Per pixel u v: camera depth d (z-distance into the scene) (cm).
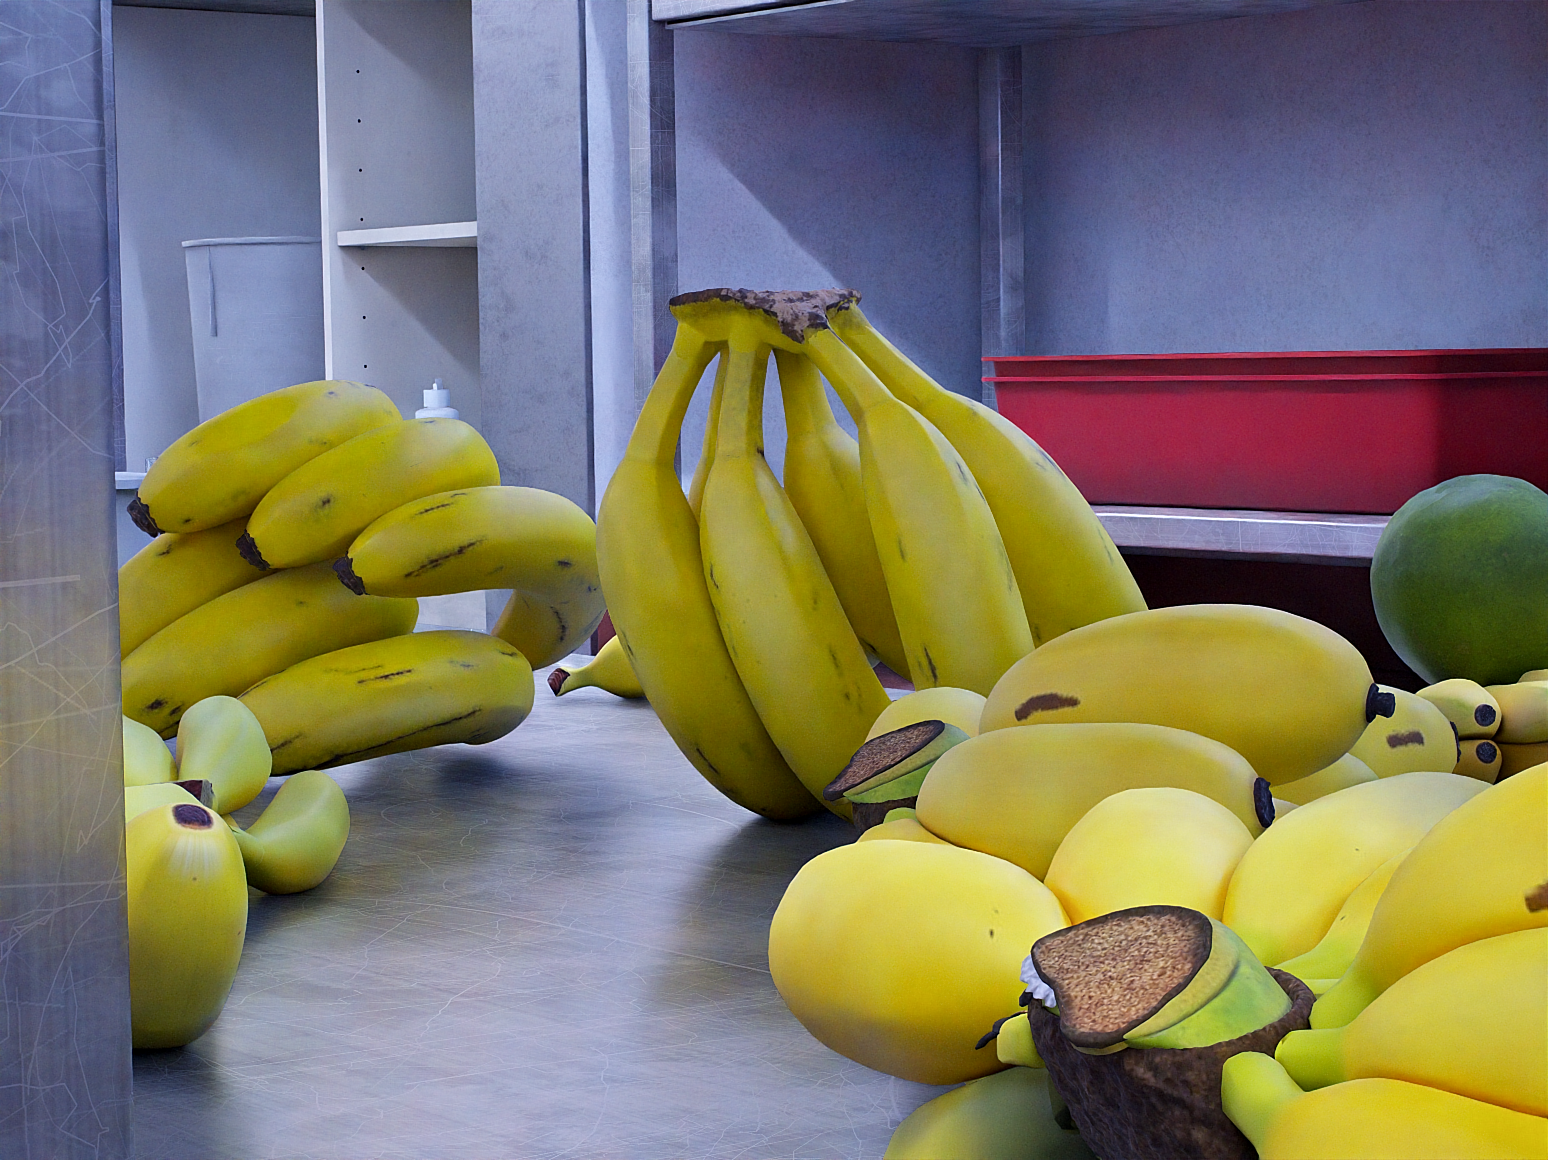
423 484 121.8
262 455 121.2
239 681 119.5
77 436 53.8
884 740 74.8
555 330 373.6
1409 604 108.7
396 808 112.7
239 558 123.2
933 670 98.0
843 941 54.5
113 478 54.3
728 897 93.1
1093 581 102.1
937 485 97.5
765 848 102.2
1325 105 362.0
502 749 129.2
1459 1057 42.5
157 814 69.1
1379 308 357.5
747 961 83.3
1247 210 372.1
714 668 102.7
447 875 97.9
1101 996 47.4
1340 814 53.5
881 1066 55.1
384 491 120.8
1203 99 376.6
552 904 92.4
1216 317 376.8
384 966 83.4
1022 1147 52.0
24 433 53.2
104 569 54.2
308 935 88.1
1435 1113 42.0
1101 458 320.7
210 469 120.4
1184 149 379.4
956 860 54.4
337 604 122.7
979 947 52.5
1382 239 356.6
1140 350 386.8
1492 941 43.6
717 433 103.0
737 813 110.1
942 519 97.2
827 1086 69.0
